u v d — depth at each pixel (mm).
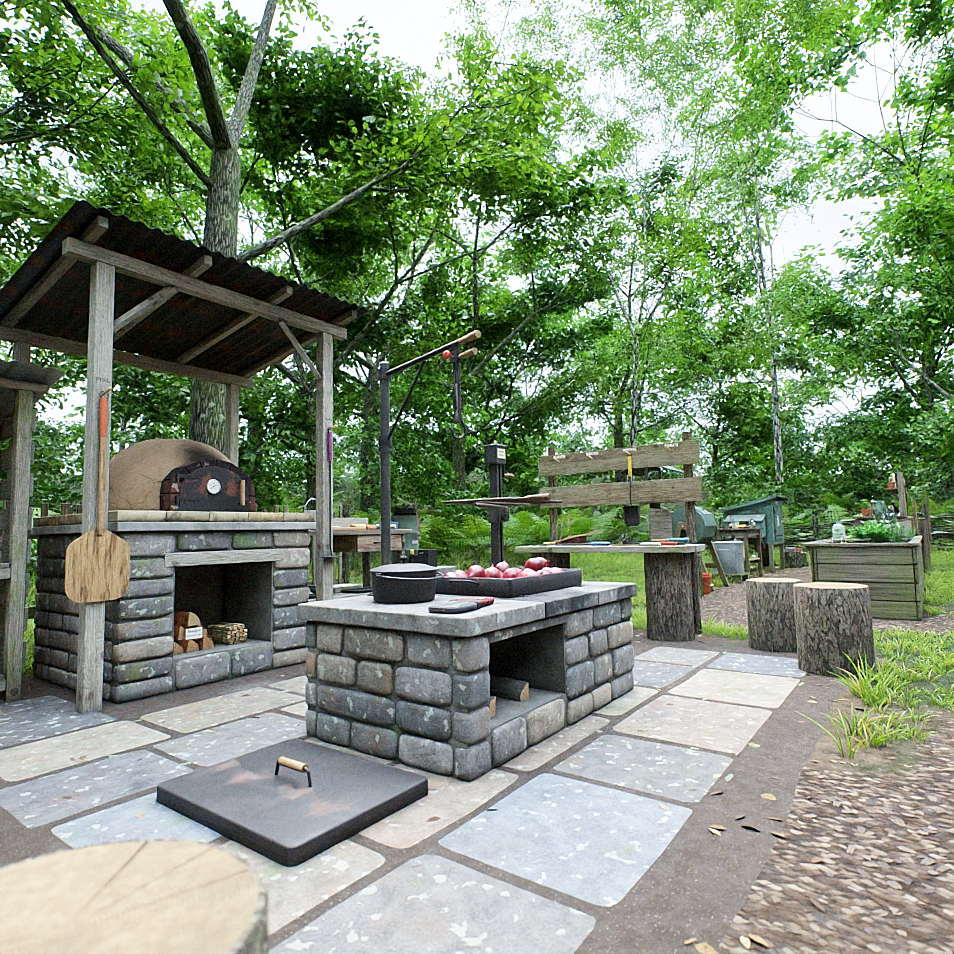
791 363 33910
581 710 2401
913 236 15817
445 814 1624
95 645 2700
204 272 3233
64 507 4057
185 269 3189
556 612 2268
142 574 2913
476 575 2494
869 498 22105
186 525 3078
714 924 1151
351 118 11773
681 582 4074
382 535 2596
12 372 2970
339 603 2306
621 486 4680
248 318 3701
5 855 1463
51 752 2169
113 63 7205
